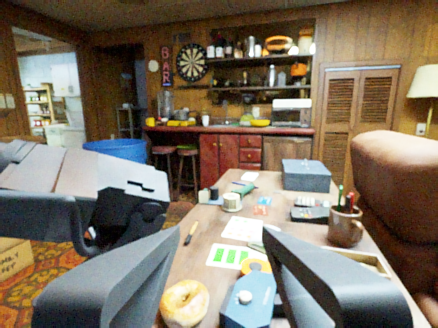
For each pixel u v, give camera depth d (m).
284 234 0.117
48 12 2.602
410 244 0.730
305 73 2.473
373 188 0.860
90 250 0.161
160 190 0.199
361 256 0.558
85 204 0.143
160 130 2.646
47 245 1.935
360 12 2.342
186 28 2.863
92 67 3.341
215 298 0.462
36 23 2.600
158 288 0.105
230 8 2.523
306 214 0.781
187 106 3.069
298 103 2.342
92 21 2.872
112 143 2.650
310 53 2.317
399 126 2.448
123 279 0.073
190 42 2.875
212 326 0.403
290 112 2.612
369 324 0.060
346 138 2.632
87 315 0.061
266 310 0.394
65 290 0.065
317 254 0.089
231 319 0.381
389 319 0.060
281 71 2.587
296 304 0.097
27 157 0.157
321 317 0.093
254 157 2.439
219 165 2.567
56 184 0.148
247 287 0.446
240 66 2.770
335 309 0.064
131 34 3.082
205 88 2.945
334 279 0.070
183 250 0.621
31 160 0.156
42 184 0.143
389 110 2.454
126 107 3.906
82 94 3.307
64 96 4.776
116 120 3.922
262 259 0.538
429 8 2.187
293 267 0.092
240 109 2.881
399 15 2.260
